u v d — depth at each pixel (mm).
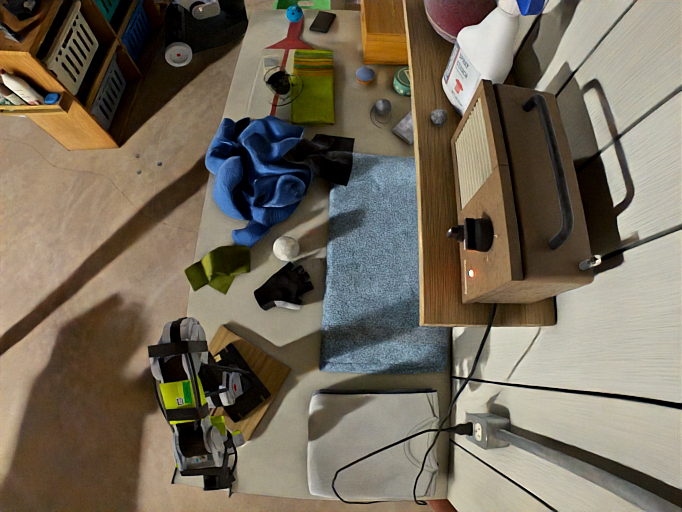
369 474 789
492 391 659
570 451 391
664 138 283
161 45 2388
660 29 288
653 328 290
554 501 406
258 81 1197
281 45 1256
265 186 965
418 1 651
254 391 884
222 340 930
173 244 1912
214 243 1019
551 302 470
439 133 547
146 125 2153
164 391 557
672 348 268
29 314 1763
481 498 628
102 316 1779
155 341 1752
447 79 541
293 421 881
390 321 944
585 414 375
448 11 546
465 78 490
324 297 975
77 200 1986
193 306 964
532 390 510
